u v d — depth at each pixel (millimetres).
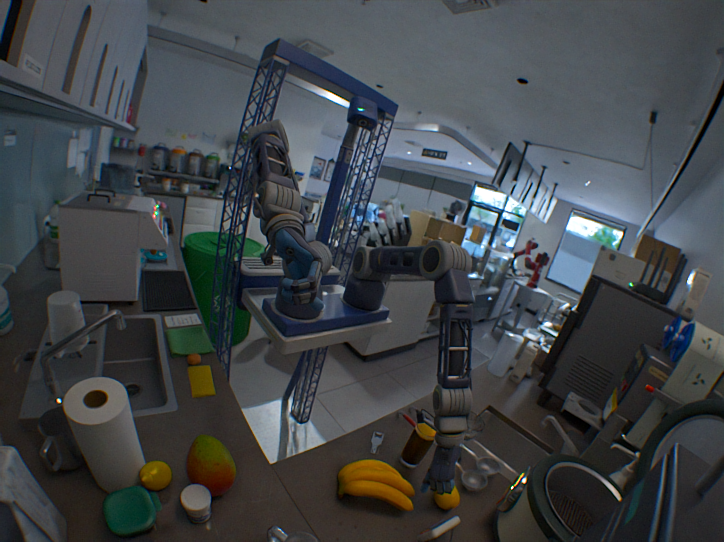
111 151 2972
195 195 3551
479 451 1011
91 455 304
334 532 457
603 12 811
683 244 1819
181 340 857
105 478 327
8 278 676
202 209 3714
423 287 2801
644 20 705
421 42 1795
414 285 2680
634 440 590
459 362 575
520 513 445
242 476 518
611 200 3905
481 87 2230
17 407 356
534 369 1456
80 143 1529
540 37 1238
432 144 5675
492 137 3562
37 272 808
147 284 1104
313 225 791
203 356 843
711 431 333
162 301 1033
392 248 824
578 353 986
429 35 1664
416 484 626
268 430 1413
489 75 1959
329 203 918
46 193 1045
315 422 1793
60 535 205
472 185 7510
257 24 1947
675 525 63
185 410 623
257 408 1536
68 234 679
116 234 797
